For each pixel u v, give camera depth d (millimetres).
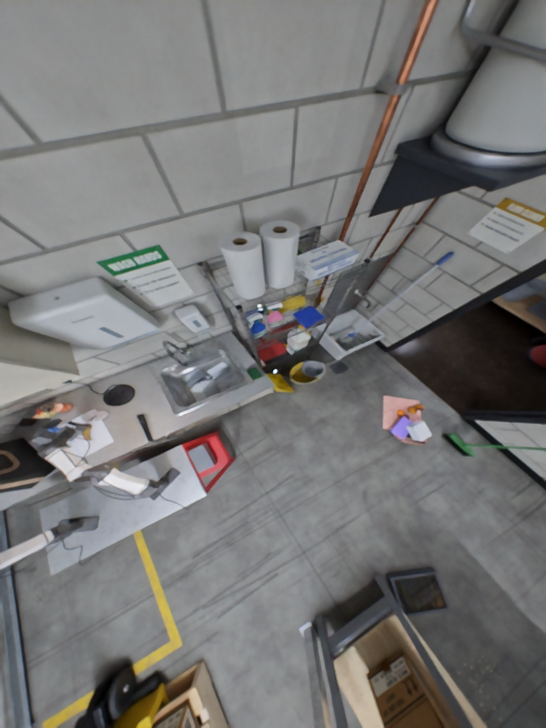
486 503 1670
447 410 2013
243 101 448
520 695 1238
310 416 2001
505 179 577
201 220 646
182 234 661
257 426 1964
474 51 550
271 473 1785
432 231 1209
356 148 651
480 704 1225
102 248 595
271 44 395
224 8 341
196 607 1421
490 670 1283
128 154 446
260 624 1382
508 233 962
